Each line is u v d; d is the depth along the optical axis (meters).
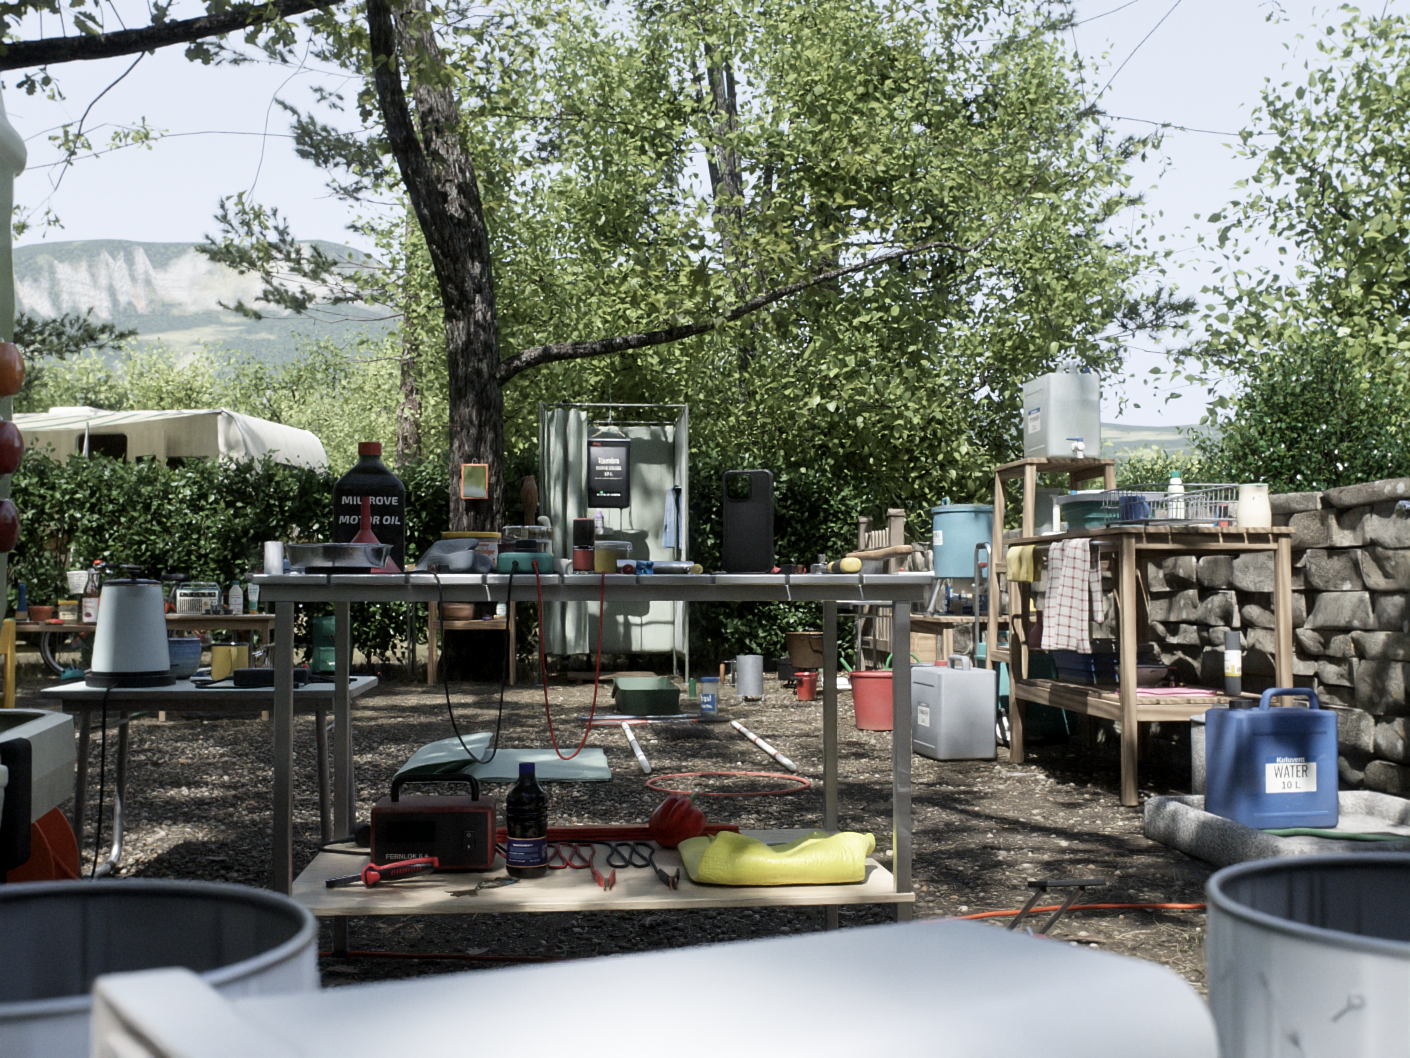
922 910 2.767
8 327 1.846
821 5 14.211
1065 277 12.141
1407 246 7.349
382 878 1.976
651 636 10.277
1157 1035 0.225
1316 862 0.357
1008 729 5.603
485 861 2.087
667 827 2.271
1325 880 0.359
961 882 3.023
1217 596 4.819
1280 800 3.323
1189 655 5.057
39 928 0.322
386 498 2.348
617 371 12.128
